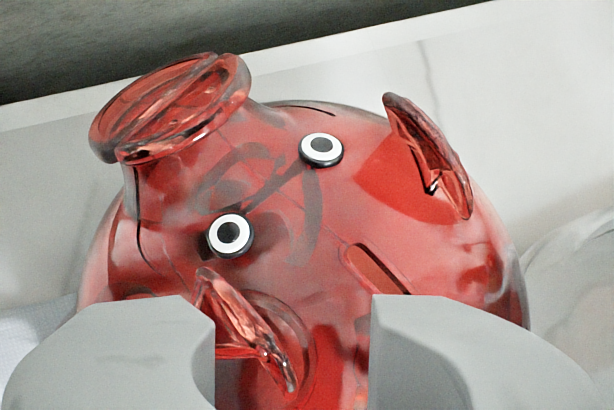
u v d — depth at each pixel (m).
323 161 0.324
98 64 0.458
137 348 0.217
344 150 0.328
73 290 0.394
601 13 0.463
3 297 0.388
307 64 0.430
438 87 0.440
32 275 0.392
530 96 0.448
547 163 0.444
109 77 0.474
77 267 0.396
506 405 0.197
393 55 0.438
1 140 0.398
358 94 0.432
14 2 0.386
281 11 0.464
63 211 0.399
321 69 0.431
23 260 0.392
